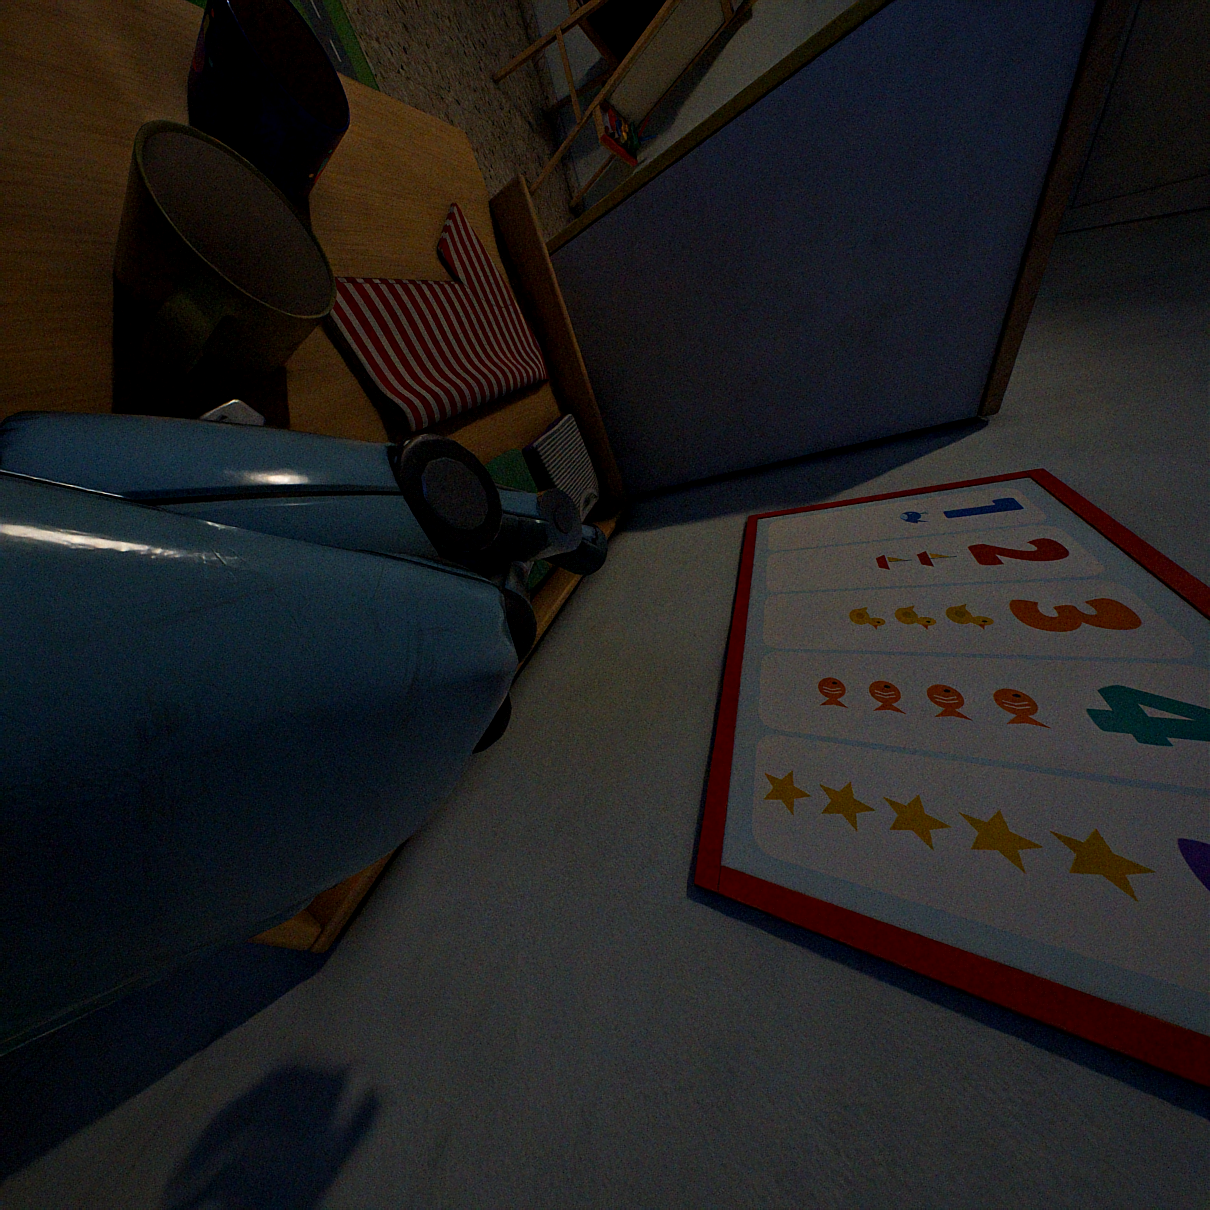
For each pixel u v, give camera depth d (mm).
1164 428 435
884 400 626
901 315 549
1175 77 1255
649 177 548
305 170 312
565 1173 181
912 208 479
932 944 187
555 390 722
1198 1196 128
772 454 753
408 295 434
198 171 227
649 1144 178
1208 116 1161
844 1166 156
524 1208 177
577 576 654
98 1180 248
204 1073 275
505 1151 193
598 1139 185
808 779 270
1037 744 236
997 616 316
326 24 1100
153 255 217
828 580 430
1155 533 333
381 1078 235
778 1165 162
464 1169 193
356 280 387
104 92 246
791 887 226
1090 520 356
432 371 458
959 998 178
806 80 443
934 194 465
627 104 1803
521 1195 180
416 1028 248
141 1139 257
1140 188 1386
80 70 238
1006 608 319
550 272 599
